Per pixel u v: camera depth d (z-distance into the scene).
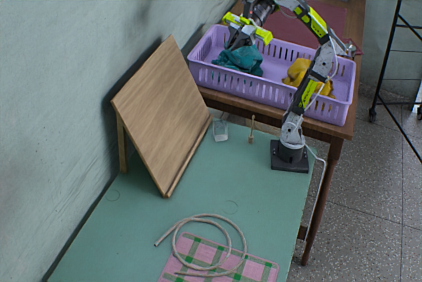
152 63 1.524
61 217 1.256
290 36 2.311
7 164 0.957
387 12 3.096
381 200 2.660
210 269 1.272
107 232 1.348
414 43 3.136
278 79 1.979
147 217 1.407
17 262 1.068
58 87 1.096
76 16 1.094
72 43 1.109
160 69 1.558
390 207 2.621
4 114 0.908
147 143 1.428
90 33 1.183
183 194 1.493
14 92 0.926
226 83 1.845
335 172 2.818
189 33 1.985
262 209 1.471
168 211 1.433
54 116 1.109
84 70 1.202
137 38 1.484
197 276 1.253
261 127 3.098
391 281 2.217
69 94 1.156
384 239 2.431
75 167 1.278
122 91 1.366
